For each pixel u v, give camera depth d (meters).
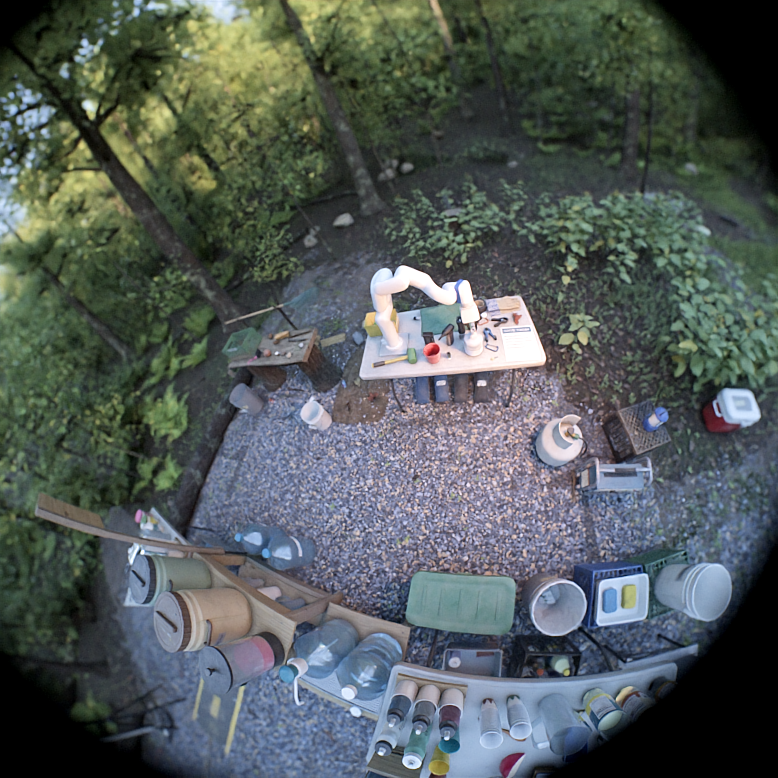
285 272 5.525
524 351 1.163
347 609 0.954
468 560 1.096
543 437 1.181
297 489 1.961
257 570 1.344
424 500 1.502
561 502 1.043
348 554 1.420
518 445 1.438
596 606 0.413
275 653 0.551
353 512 1.643
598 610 0.384
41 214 5.254
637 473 0.683
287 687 0.702
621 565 0.508
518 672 0.414
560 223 1.826
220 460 2.581
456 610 0.752
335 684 0.533
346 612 0.941
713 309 0.494
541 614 0.618
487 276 2.723
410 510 1.488
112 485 2.072
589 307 1.764
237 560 1.366
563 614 0.518
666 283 1.317
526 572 0.876
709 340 0.528
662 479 0.682
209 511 2.117
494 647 0.594
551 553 0.872
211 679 0.317
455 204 4.645
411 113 9.812
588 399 1.332
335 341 3.096
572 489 1.047
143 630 1.094
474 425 1.711
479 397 1.767
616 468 0.750
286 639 0.639
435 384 2.035
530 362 1.109
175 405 3.644
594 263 1.990
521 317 1.312
